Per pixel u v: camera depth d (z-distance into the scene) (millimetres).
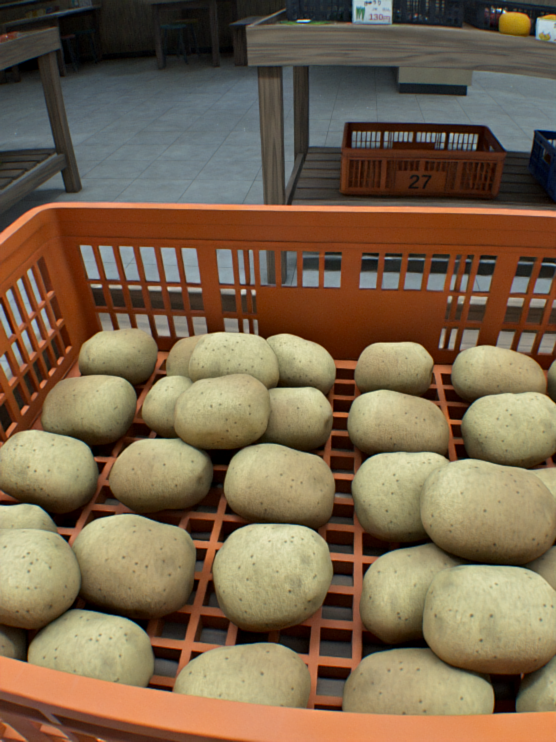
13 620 248
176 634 310
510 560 266
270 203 1617
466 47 1273
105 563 284
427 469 319
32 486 338
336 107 3783
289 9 1675
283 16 1816
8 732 210
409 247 419
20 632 269
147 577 283
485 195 1754
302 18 1818
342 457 398
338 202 1784
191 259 1948
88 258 1980
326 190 1877
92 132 3482
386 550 351
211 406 339
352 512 368
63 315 480
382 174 1768
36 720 156
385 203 1763
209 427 341
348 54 1329
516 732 127
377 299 452
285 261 1751
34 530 277
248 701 226
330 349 489
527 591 232
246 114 3694
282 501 323
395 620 263
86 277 478
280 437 374
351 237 421
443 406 438
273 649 246
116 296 588
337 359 494
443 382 478
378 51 1314
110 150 3113
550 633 219
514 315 534
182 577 292
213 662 240
